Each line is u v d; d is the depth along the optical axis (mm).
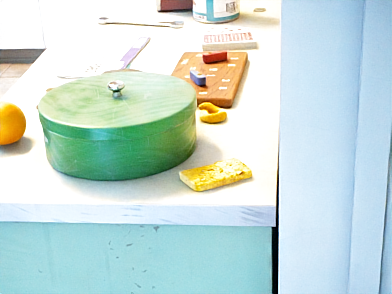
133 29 1439
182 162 911
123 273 891
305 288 764
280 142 697
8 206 856
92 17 1533
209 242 855
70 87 971
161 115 870
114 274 894
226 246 854
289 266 755
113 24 1478
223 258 862
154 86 953
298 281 761
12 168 929
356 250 722
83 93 946
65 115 887
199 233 852
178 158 902
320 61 657
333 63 657
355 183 691
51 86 1184
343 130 683
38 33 3991
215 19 1435
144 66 1242
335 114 677
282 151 700
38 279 913
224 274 872
